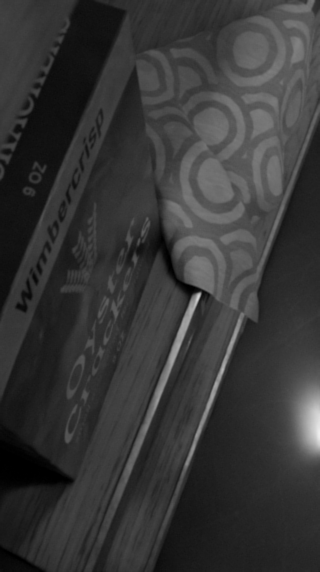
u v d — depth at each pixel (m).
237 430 0.937
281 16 0.513
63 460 0.393
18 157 0.274
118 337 0.437
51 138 0.275
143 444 0.440
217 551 0.894
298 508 0.903
